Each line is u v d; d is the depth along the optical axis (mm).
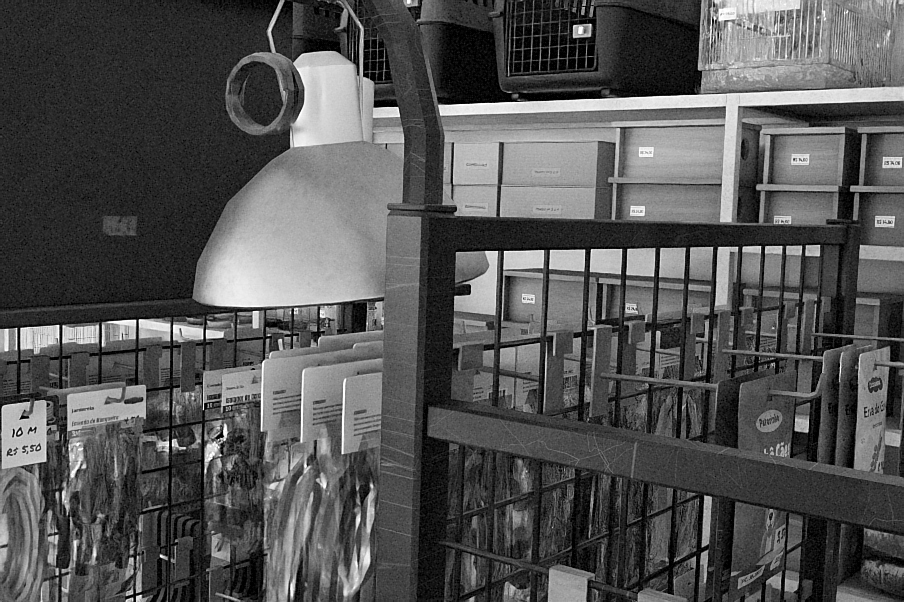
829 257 1123
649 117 2515
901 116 2242
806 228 1017
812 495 449
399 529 586
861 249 1930
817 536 1145
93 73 1002
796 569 2083
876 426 826
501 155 2459
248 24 1143
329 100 700
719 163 2147
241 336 1603
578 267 2786
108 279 1033
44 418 1030
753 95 2041
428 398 578
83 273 1011
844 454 818
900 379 2303
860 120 2294
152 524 1554
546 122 2759
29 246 965
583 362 723
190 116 1093
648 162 2246
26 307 968
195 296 705
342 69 703
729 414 661
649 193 2243
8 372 1261
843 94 1937
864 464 811
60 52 974
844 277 1114
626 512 520
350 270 645
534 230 655
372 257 648
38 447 1028
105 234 1026
